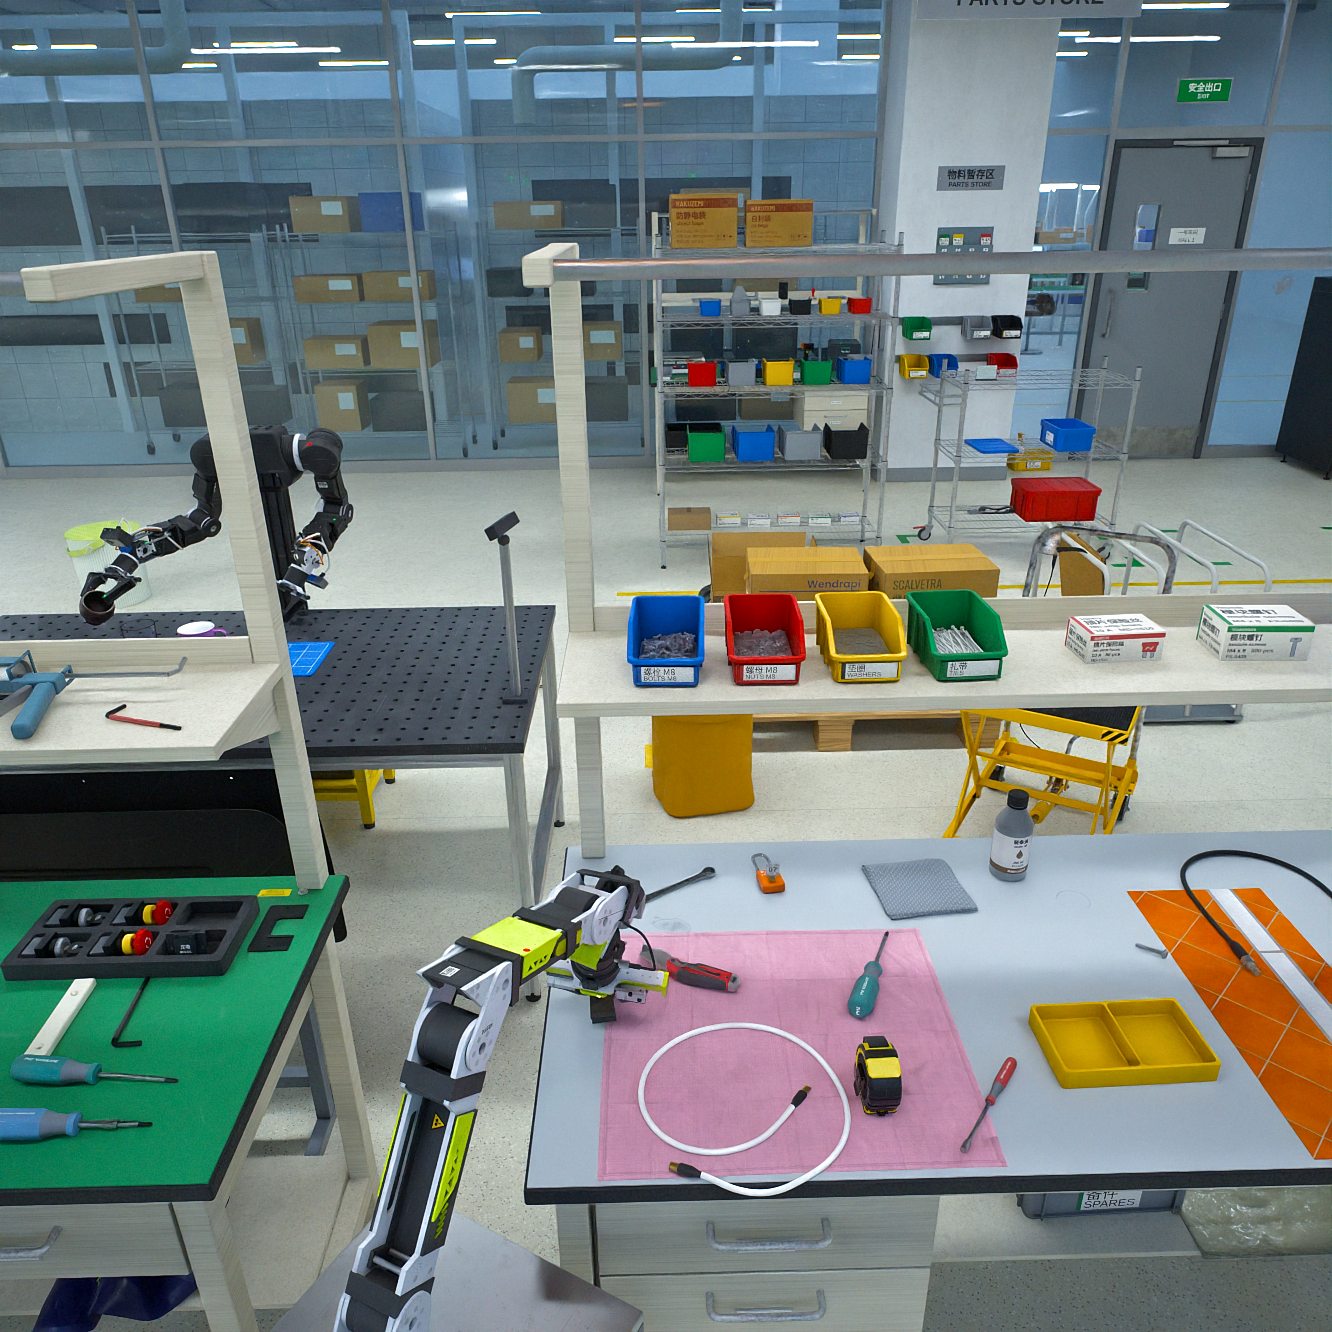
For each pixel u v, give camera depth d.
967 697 1.374
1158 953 1.524
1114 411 7.663
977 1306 1.851
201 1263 1.262
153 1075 1.316
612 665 1.477
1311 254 1.078
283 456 2.899
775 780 3.547
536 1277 1.176
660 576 5.509
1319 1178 1.194
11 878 1.838
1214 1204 1.815
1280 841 1.794
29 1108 1.226
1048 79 6.279
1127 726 2.502
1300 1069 1.324
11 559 5.932
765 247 5.224
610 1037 1.391
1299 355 7.392
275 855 1.825
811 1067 1.338
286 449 2.895
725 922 1.612
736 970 1.509
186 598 5.295
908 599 1.497
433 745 2.258
